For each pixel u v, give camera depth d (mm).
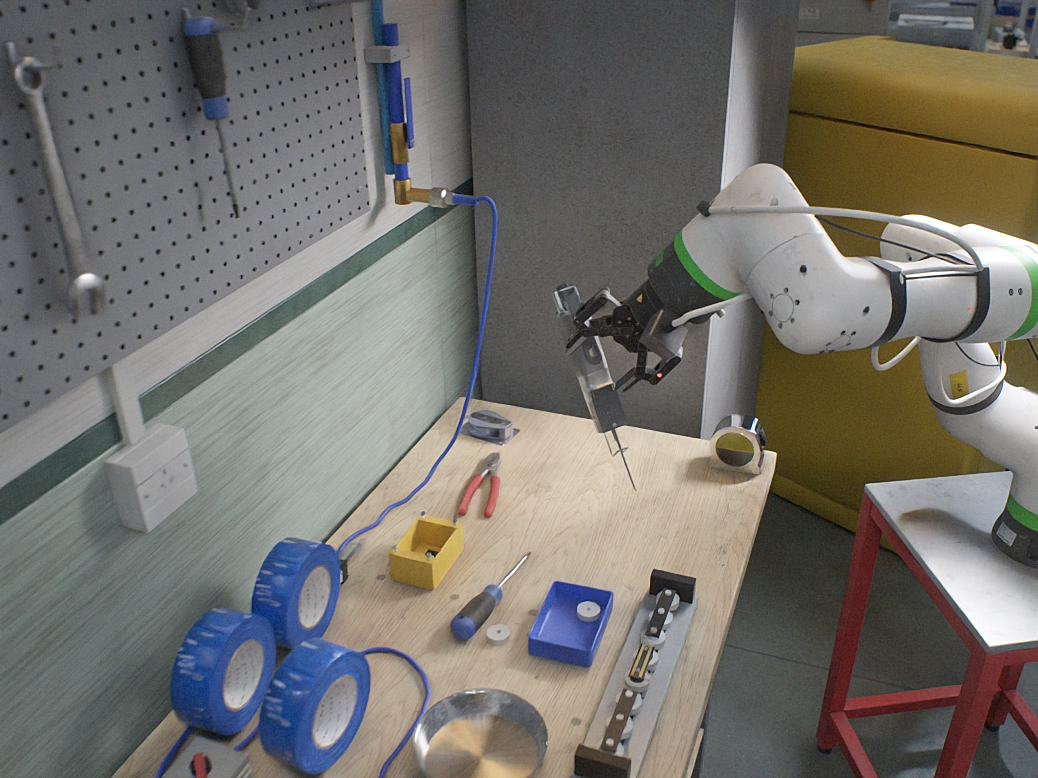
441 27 1550
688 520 1458
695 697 1142
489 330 1851
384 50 1329
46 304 861
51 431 921
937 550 1602
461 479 1569
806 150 2507
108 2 869
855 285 997
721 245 1071
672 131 1544
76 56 845
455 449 1651
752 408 2625
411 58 1474
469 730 1088
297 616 1172
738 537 1418
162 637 1131
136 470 990
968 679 1461
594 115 1579
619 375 1789
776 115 2100
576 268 1721
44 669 959
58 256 865
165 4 937
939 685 2264
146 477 1006
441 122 1607
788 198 1040
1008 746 2095
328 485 1448
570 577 1344
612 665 1192
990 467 2680
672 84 1509
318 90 1212
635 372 1251
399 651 1211
